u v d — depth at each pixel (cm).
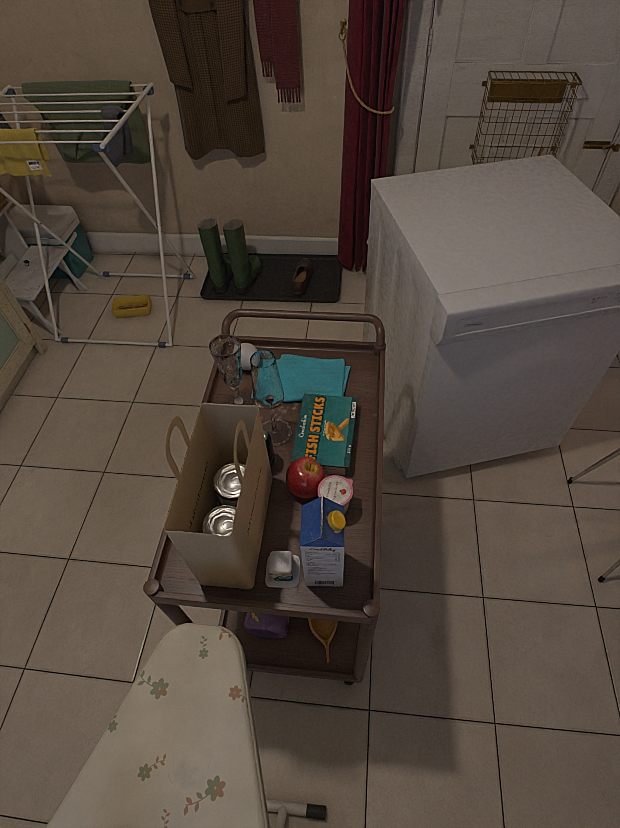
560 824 124.1
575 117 207.3
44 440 204.5
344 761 134.3
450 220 136.9
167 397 216.3
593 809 125.6
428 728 138.3
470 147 221.6
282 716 141.4
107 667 150.9
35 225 218.0
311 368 123.3
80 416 211.6
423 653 150.2
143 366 228.3
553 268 122.5
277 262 271.5
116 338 240.5
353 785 130.9
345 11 186.8
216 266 244.1
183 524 81.8
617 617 154.2
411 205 142.3
